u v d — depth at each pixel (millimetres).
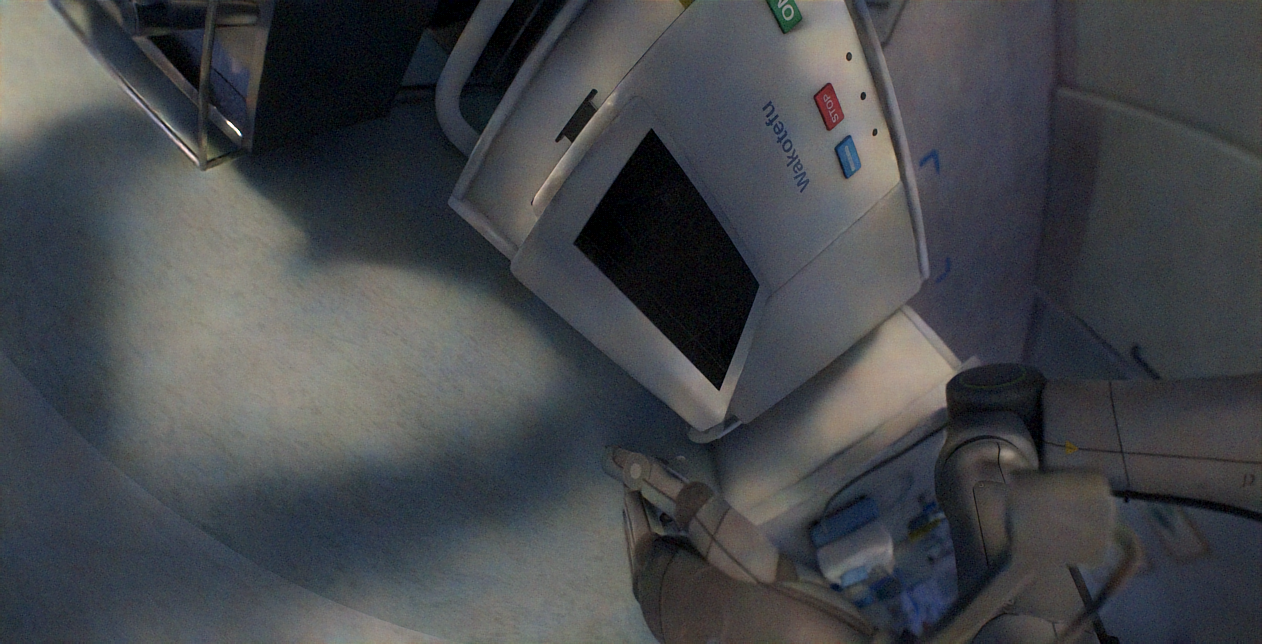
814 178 217
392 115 357
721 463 658
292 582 105
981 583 57
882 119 188
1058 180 857
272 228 166
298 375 156
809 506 493
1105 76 425
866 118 187
